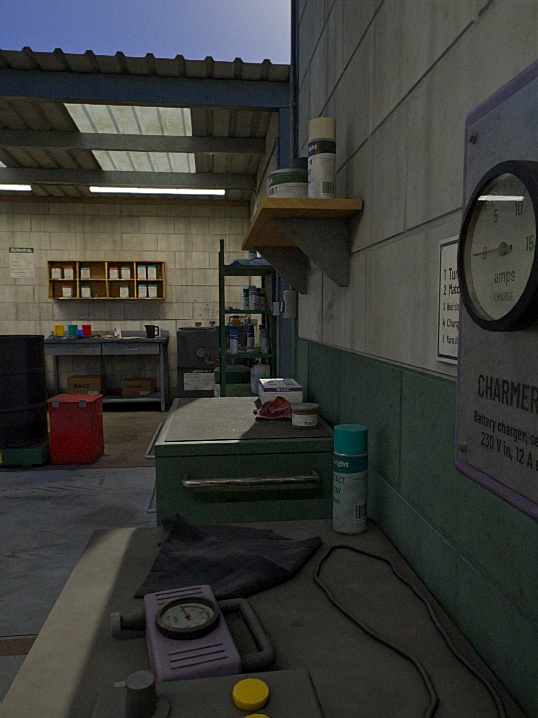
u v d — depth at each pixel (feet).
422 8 2.694
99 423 14.719
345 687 1.966
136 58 12.026
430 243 2.622
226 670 1.862
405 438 2.994
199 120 15.228
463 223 1.100
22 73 12.406
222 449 4.037
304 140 6.063
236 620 2.392
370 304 3.618
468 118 1.203
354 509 3.278
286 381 5.877
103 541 3.221
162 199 22.798
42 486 12.326
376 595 2.600
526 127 0.973
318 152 3.990
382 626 2.345
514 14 1.887
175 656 1.880
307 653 2.161
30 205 22.238
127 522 10.192
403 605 2.512
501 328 0.965
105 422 19.485
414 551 2.885
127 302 23.023
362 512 3.301
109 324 23.014
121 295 22.499
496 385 1.082
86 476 13.064
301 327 6.415
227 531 3.326
